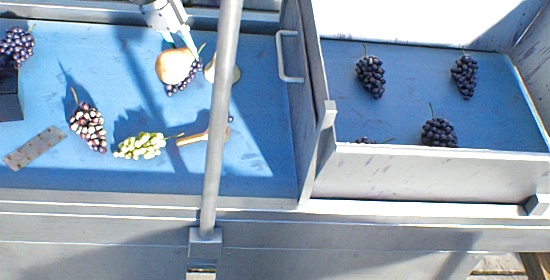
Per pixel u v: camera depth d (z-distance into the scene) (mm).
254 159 1219
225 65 795
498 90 1469
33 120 1205
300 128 1177
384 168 1019
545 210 1169
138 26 1454
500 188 1124
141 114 1256
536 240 1250
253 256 1225
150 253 1194
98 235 1134
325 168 1014
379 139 1304
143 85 1311
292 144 1260
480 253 1276
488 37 1536
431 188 1116
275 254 1224
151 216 1096
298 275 1297
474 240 1232
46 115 1218
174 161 1188
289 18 1364
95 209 1070
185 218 1110
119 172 1152
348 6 1456
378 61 1396
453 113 1391
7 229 1102
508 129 1383
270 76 1385
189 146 1218
